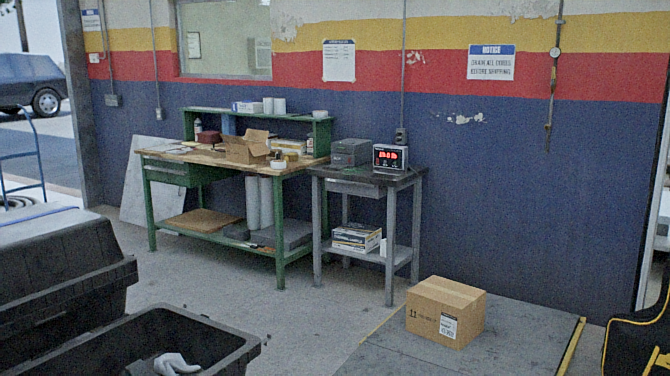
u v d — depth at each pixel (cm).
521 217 349.0
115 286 286.7
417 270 393.0
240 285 397.2
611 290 328.5
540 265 349.2
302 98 423.8
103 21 536.8
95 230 280.7
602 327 335.6
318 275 391.2
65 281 266.3
